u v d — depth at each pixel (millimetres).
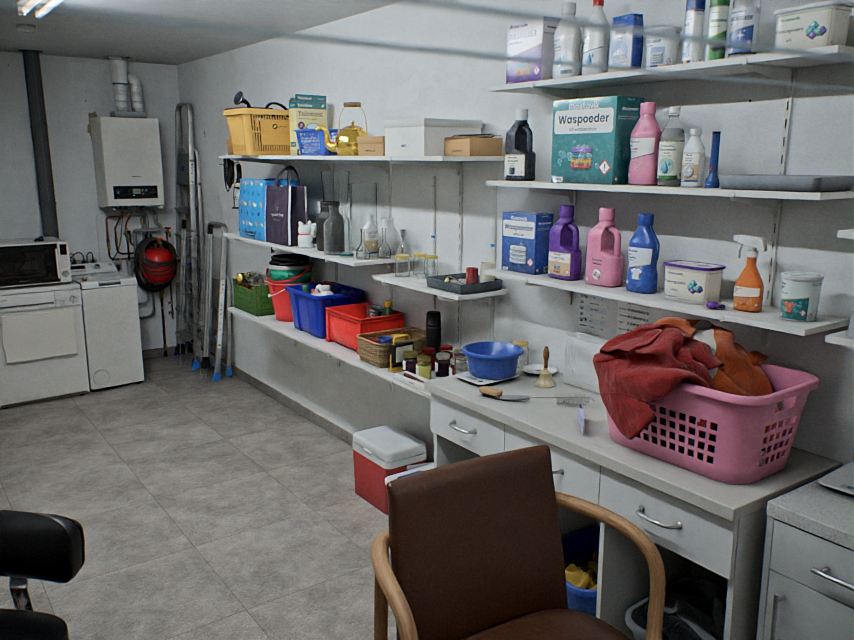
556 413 2673
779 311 2287
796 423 2167
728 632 2074
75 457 4604
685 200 2591
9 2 349
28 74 5753
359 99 4217
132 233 6572
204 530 3707
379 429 4103
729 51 2215
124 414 5360
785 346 2365
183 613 3043
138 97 6167
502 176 3330
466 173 3531
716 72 2328
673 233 2646
